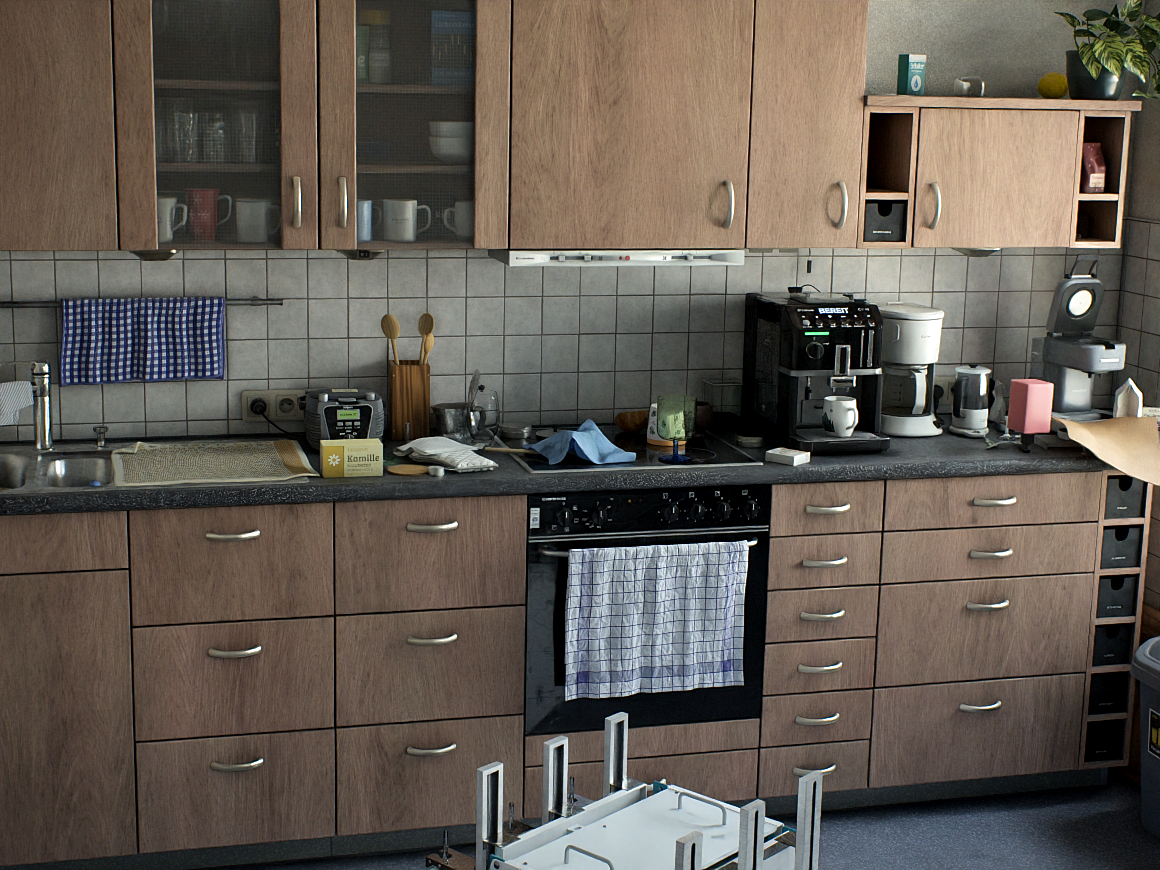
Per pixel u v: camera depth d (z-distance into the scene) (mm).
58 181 3850
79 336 4202
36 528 3749
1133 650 4540
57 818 3885
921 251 4786
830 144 4302
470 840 4263
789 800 4472
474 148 4079
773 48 4216
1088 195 4518
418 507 3961
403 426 4377
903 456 4323
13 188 3829
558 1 4059
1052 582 4433
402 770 4075
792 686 4298
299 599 3931
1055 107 4428
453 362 4506
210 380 4354
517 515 4026
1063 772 4673
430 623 4022
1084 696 4529
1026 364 4939
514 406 4572
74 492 3764
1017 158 4441
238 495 3829
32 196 3842
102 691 3855
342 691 3999
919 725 4414
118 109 3854
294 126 3959
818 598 4270
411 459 4167
